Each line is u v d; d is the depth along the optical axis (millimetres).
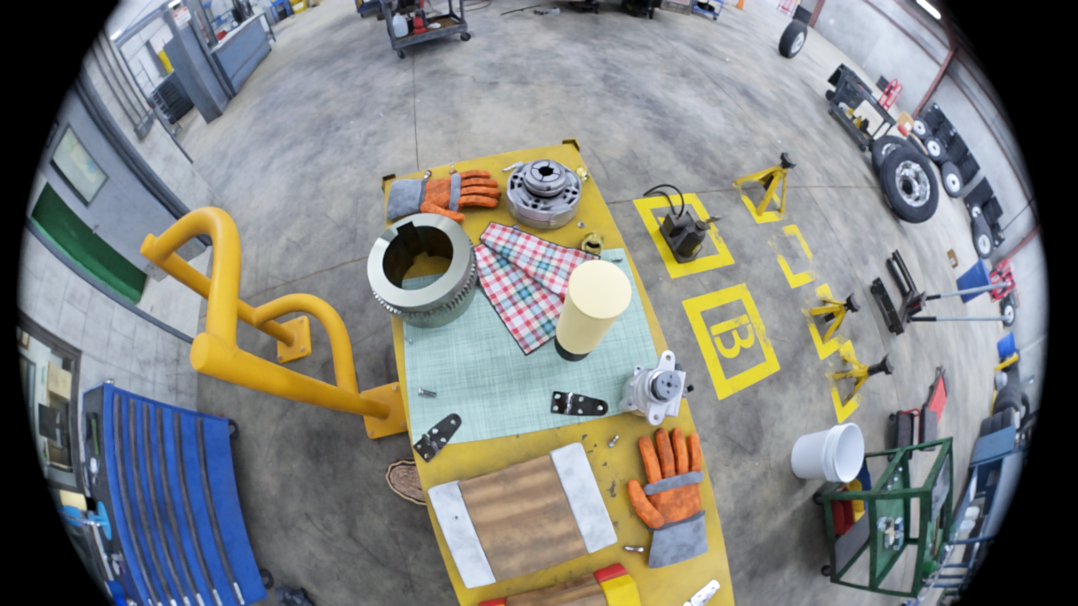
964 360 1519
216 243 526
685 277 1714
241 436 1271
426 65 2568
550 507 438
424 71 2513
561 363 563
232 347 486
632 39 3006
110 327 631
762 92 2820
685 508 446
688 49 3073
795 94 3039
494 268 626
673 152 2116
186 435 807
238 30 2229
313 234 1765
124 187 765
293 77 2755
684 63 2838
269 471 1223
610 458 505
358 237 1755
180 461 694
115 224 865
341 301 1600
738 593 1041
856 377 1374
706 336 1586
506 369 556
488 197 669
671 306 1645
